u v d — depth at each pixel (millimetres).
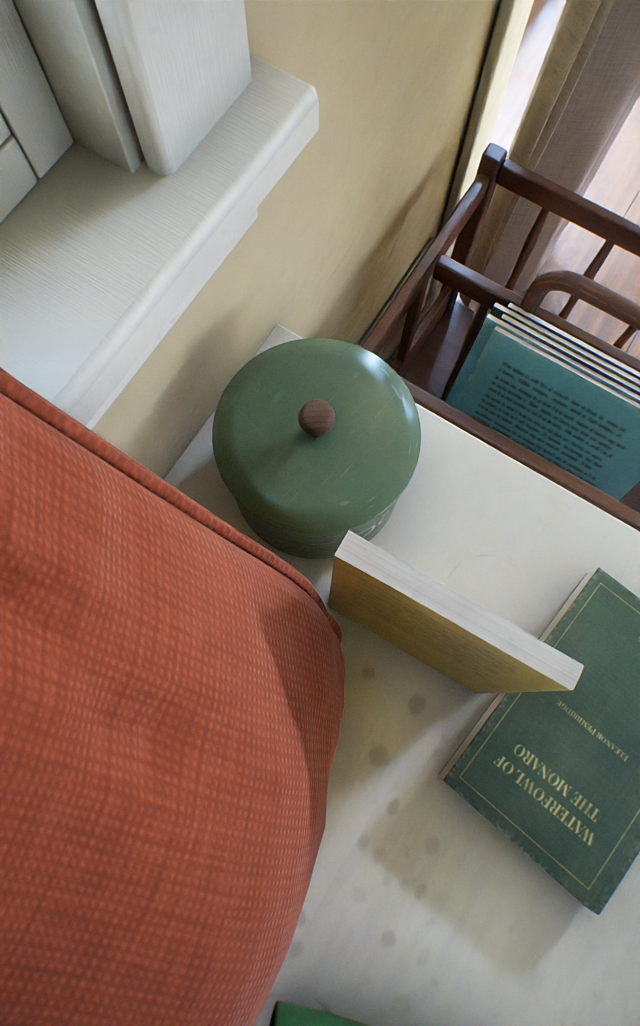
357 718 471
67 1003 225
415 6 468
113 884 232
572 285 589
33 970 219
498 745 444
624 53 648
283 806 293
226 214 297
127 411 410
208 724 267
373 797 457
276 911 283
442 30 538
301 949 431
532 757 442
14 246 285
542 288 610
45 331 274
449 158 772
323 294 628
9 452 220
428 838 450
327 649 382
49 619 225
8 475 216
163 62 254
